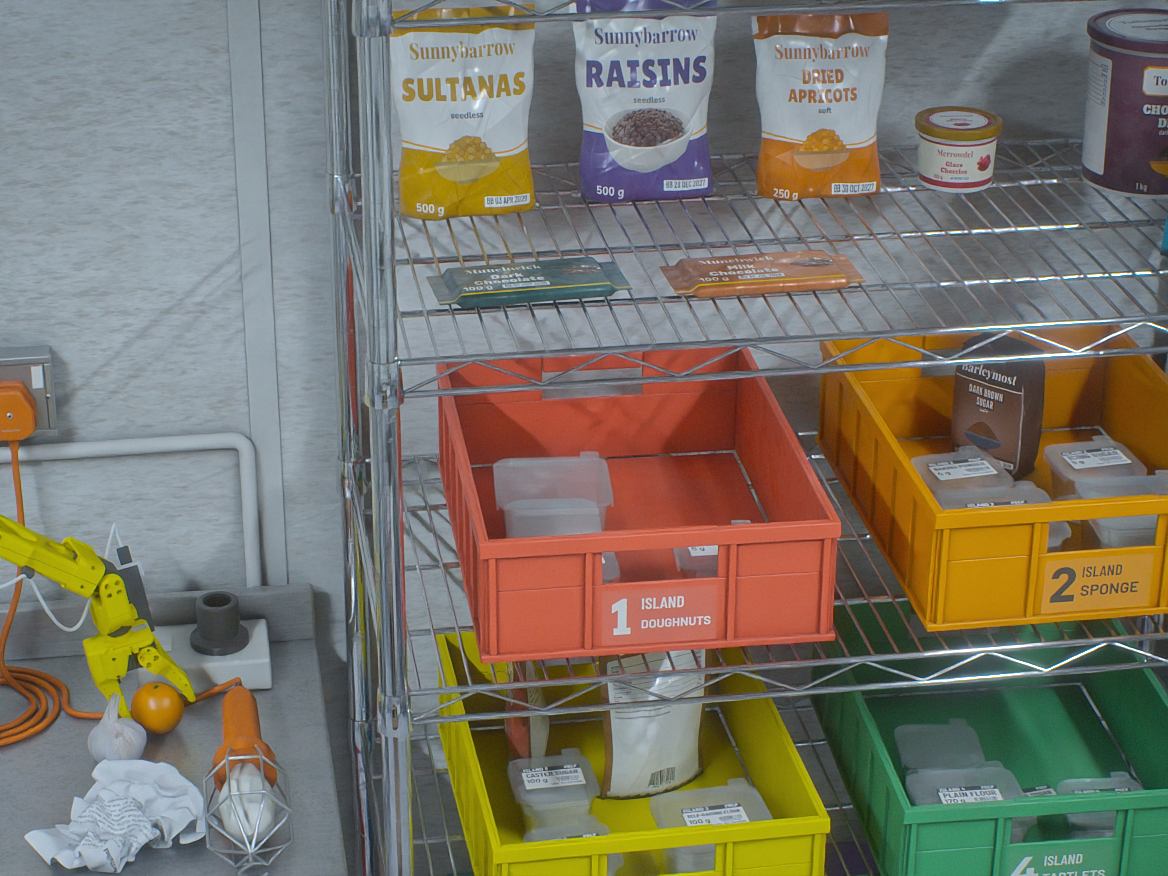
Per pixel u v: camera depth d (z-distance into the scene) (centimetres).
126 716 244.7
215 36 237.8
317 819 232.8
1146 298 262.6
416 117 225.3
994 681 271.3
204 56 238.6
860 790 249.3
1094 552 219.7
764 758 249.0
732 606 216.8
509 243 250.8
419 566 234.4
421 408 257.4
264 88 240.7
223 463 257.3
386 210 193.8
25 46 235.9
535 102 244.8
